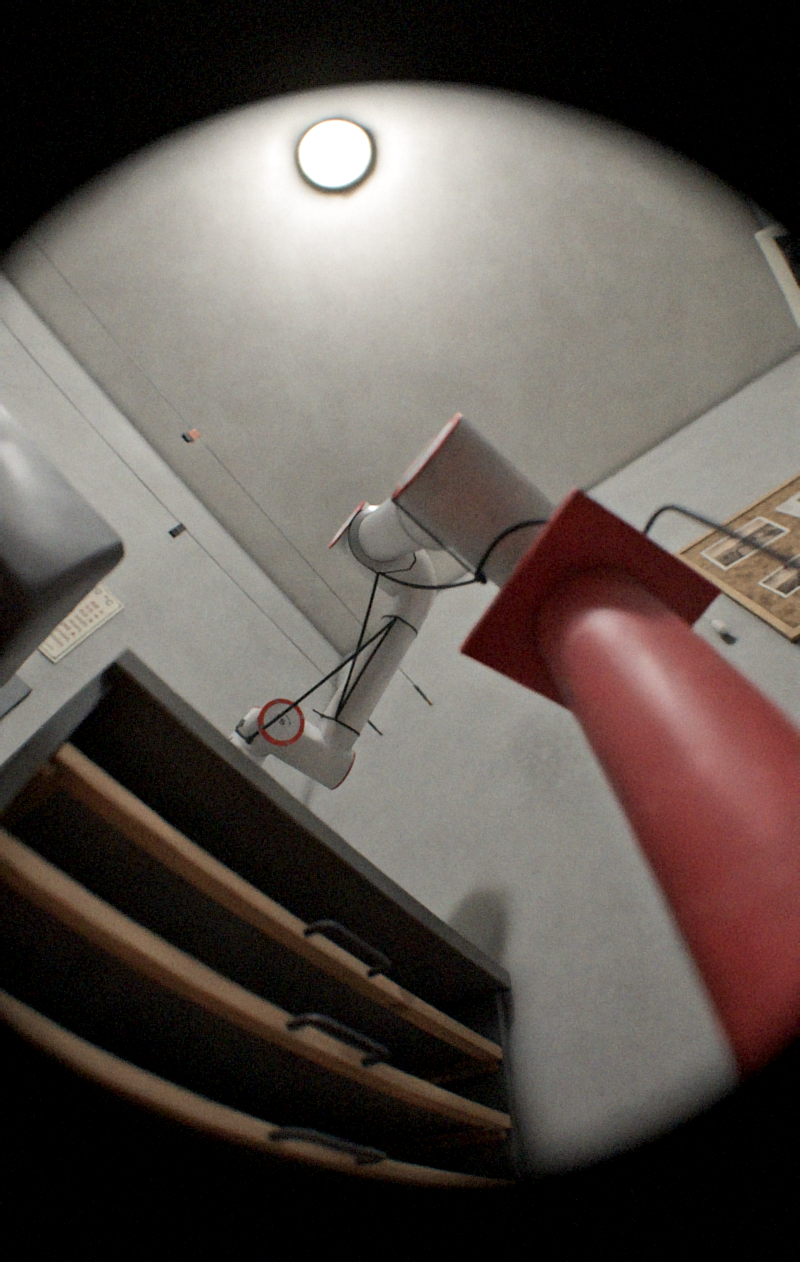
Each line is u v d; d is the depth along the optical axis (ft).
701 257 5.270
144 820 1.274
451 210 5.153
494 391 6.100
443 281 5.521
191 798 1.659
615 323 5.692
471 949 2.177
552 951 2.359
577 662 1.120
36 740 1.131
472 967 2.151
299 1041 1.257
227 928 1.502
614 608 1.146
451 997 2.289
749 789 0.622
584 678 1.068
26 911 1.025
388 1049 1.930
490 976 2.192
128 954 1.062
